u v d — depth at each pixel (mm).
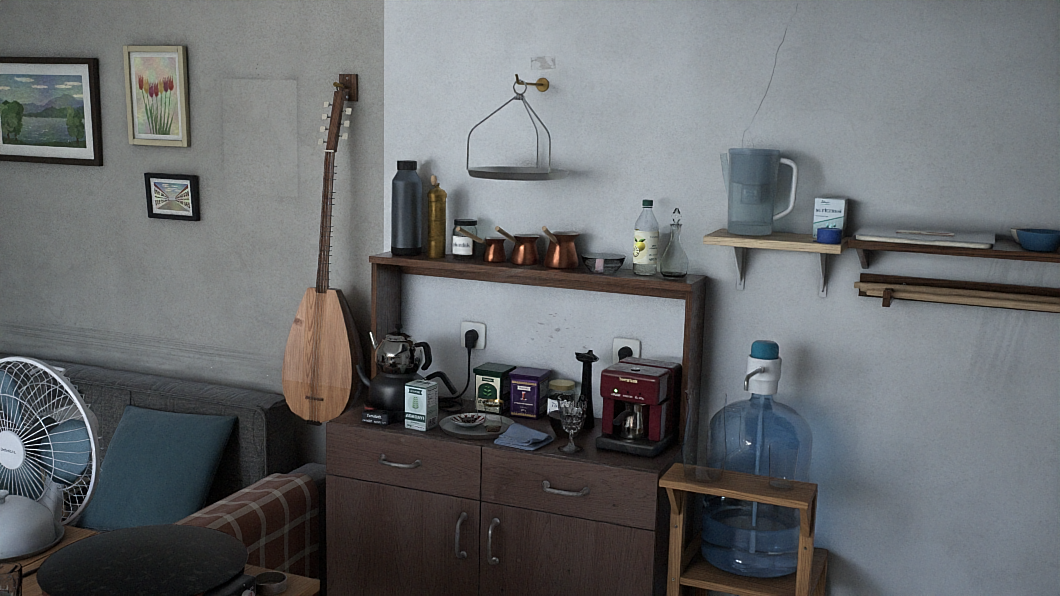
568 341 3233
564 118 3133
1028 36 2654
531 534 2912
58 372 2512
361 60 3353
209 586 2020
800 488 2623
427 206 3343
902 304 2859
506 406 3247
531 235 3184
